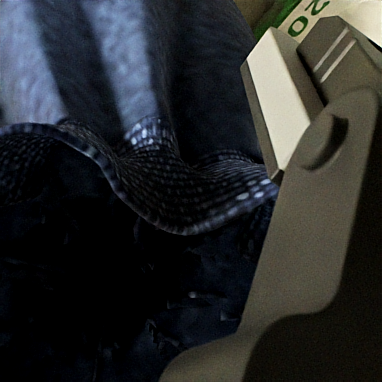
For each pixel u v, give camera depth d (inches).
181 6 5.47
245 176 3.66
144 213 3.35
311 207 2.26
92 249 4.41
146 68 4.37
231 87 4.86
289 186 2.49
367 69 2.91
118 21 4.76
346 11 13.54
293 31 14.30
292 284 2.12
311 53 3.56
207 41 5.20
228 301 4.85
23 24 4.57
